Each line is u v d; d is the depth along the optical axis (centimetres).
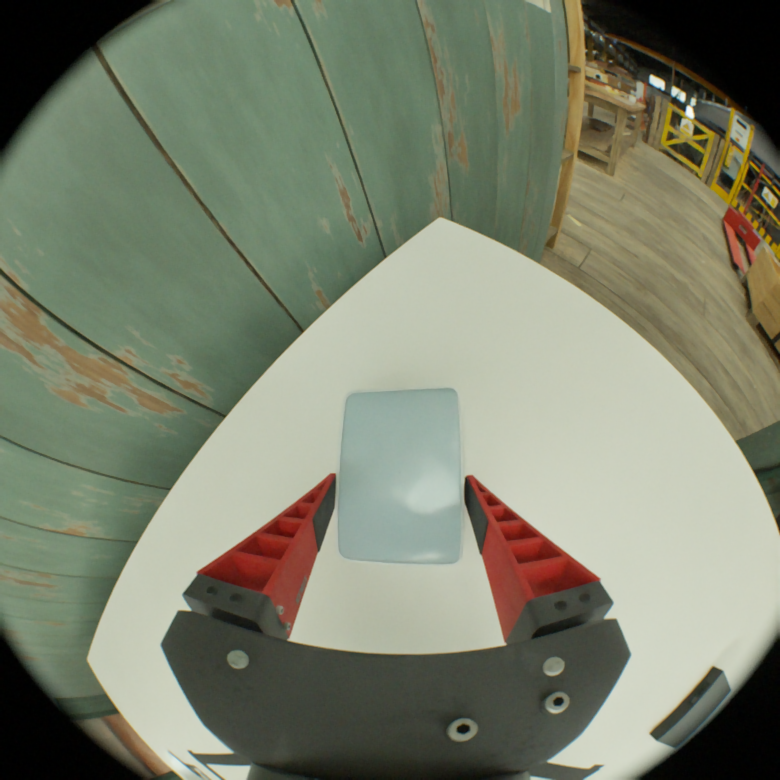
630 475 15.5
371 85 15.1
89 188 6.6
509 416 19.3
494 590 9.6
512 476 17.8
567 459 17.2
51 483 12.5
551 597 6.4
